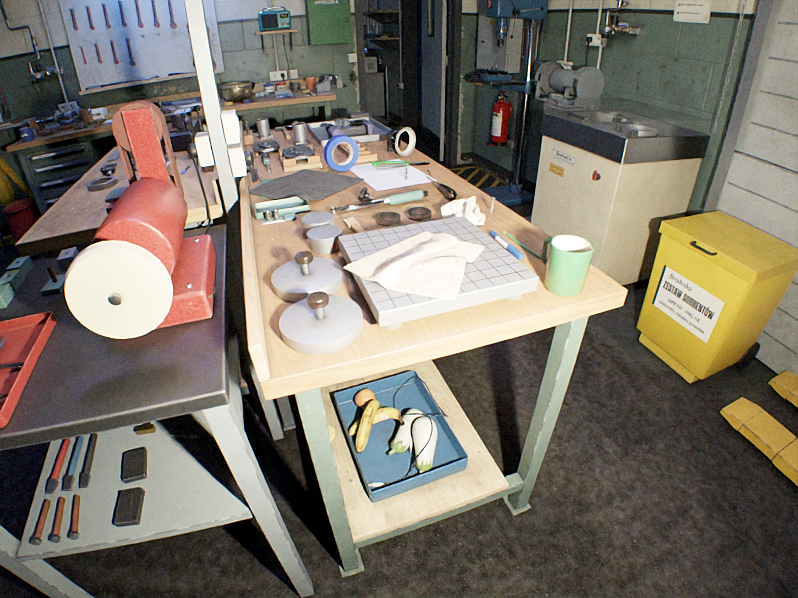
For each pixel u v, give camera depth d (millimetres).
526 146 3516
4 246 3124
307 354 647
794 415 1470
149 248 635
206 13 2964
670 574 1036
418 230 902
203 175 1351
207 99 925
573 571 1085
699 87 1919
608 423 1542
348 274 850
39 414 529
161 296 558
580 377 1761
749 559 1026
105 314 541
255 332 583
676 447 1419
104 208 1135
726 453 1367
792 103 1427
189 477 823
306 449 1491
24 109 2814
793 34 1344
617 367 1801
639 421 1538
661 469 1347
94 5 2637
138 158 790
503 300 760
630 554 1107
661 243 1680
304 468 1422
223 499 783
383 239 869
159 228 632
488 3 2673
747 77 1530
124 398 564
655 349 1850
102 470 822
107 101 3042
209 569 1106
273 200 1170
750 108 1612
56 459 834
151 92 3137
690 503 1222
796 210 1482
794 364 1591
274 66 3372
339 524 952
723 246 1451
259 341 567
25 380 576
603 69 2511
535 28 2834
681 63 1977
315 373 620
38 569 683
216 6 2975
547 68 2630
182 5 2871
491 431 1543
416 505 1098
